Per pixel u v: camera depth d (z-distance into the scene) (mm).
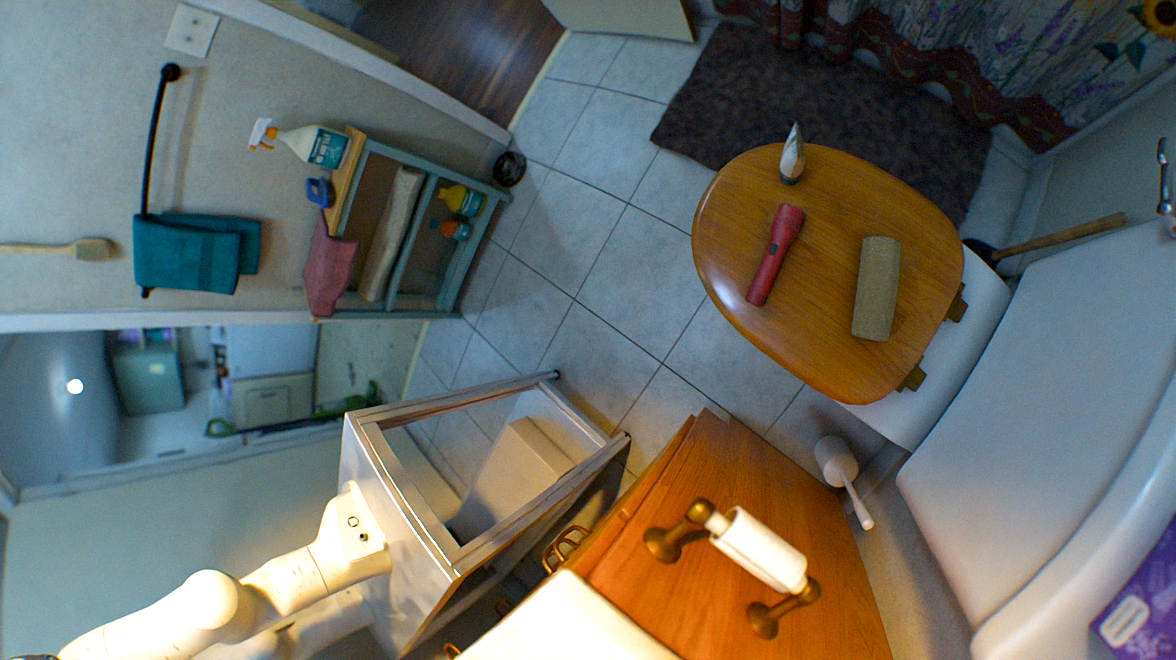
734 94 814
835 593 340
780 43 710
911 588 305
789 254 442
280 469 1063
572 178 1131
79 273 262
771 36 664
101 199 264
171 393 1722
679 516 385
